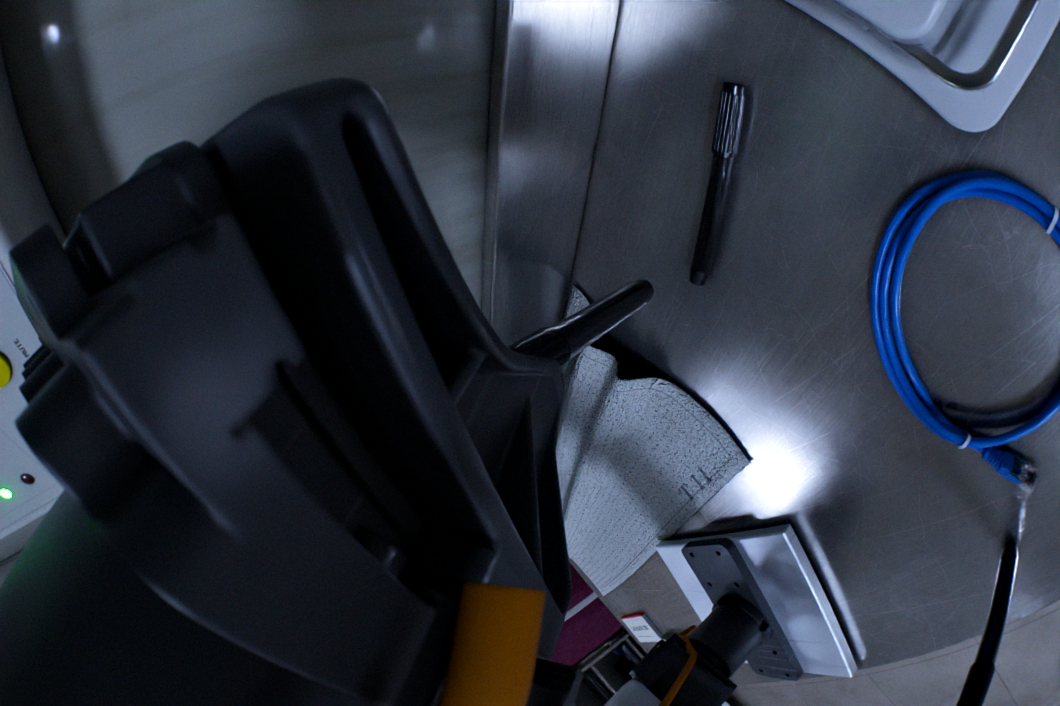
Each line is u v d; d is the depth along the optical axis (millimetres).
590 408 429
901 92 114
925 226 134
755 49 167
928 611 165
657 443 380
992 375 119
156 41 106
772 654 297
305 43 156
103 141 117
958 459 144
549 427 122
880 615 206
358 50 175
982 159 93
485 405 84
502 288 353
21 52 55
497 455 89
